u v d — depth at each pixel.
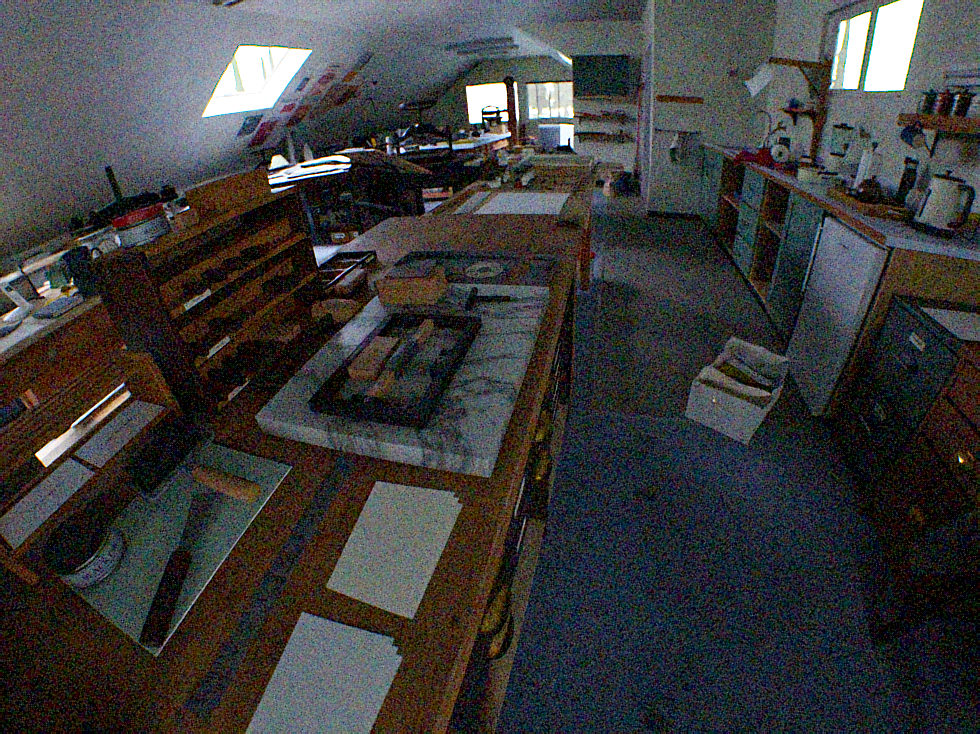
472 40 5.904
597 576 1.168
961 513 0.723
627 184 5.805
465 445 0.427
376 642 0.285
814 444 1.475
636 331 2.333
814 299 1.593
